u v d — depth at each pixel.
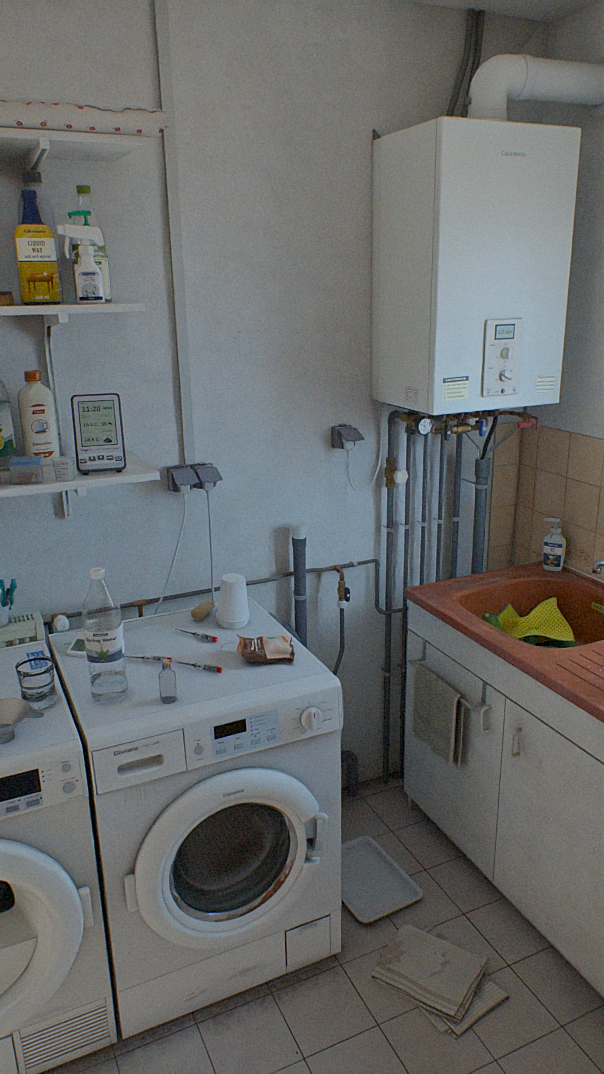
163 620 2.241
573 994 2.030
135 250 2.059
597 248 2.348
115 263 2.047
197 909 1.870
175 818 1.742
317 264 2.284
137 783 1.712
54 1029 1.816
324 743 1.917
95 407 1.920
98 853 1.779
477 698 2.236
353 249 2.319
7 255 1.934
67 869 1.707
